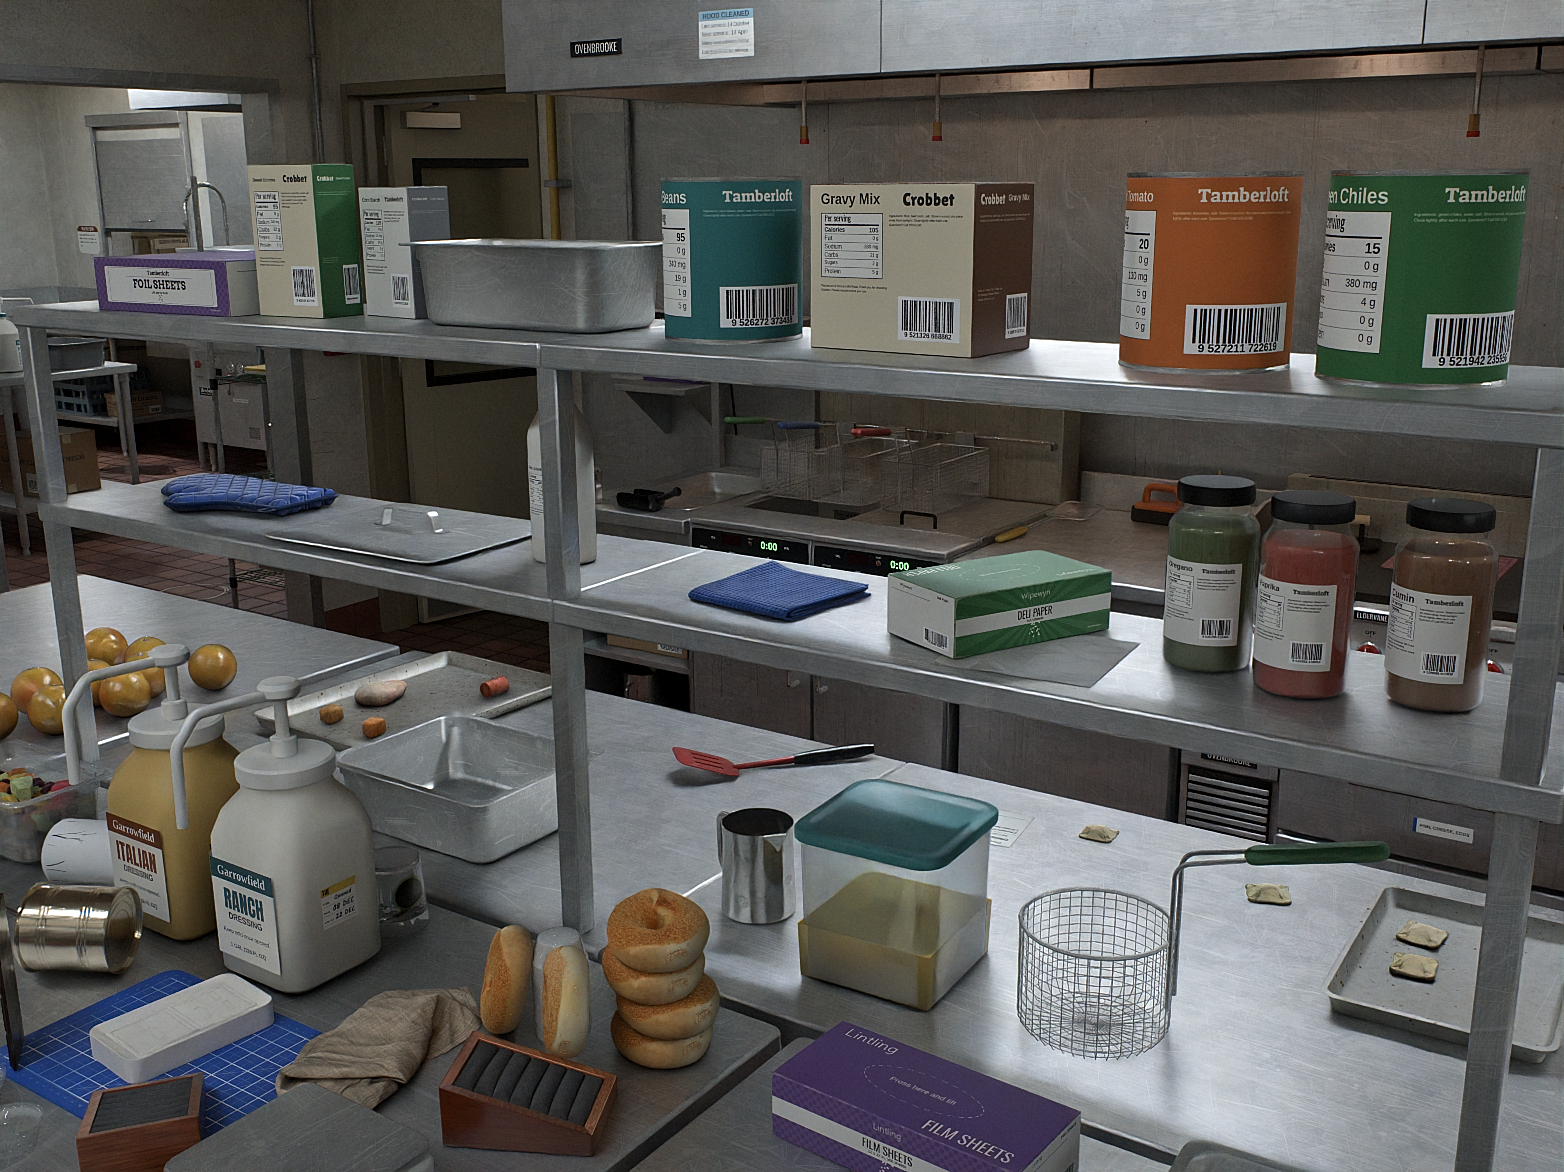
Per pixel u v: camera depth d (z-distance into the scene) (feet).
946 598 5.167
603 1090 5.096
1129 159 14.003
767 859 6.337
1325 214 13.148
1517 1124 5.015
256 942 5.837
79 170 37.677
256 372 20.917
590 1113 4.966
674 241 5.610
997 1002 5.785
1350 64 12.264
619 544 6.890
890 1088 4.837
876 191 5.179
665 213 5.645
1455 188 4.123
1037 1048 5.477
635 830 7.347
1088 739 12.314
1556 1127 4.997
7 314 38.069
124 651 9.776
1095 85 13.461
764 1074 5.332
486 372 21.468
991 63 10.230
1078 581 5.391
